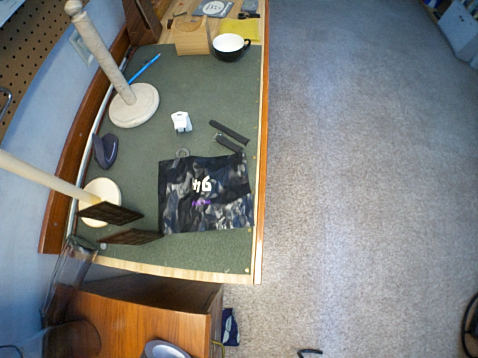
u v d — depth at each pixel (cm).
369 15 218.1
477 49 186.7
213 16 71.8
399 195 144.0
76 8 25.9
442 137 163.3
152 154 53.4
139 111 54.4
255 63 63.8
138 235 36.2
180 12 73.9
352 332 115.6
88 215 33.9
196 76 61.5
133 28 59.6
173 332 40.9
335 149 152.7
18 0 20.6
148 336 40.2
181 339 40.5
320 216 137.8
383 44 198.7
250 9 72.6
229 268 46.1
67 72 43.1
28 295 34.3
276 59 178.3
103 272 67.3
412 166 151.9
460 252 131.2
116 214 39.1
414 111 169.8
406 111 168.9
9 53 24.6
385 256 130.6
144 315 41.6
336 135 156.4
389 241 133.7
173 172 51.6
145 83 58.4
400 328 115.4
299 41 188.4
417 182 147.8
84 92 51.7
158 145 54.2
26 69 29.4
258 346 113.0
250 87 60.6
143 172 51.9
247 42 67.8
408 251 131.7
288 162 148.2
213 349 64.6
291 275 126.5
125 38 63.2
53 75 38.8
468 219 139.8
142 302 47.9
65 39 39.1
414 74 186.9
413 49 202.6
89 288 49.3
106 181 49.3
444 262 129.0
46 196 42.1
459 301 119.3
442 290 122.6
